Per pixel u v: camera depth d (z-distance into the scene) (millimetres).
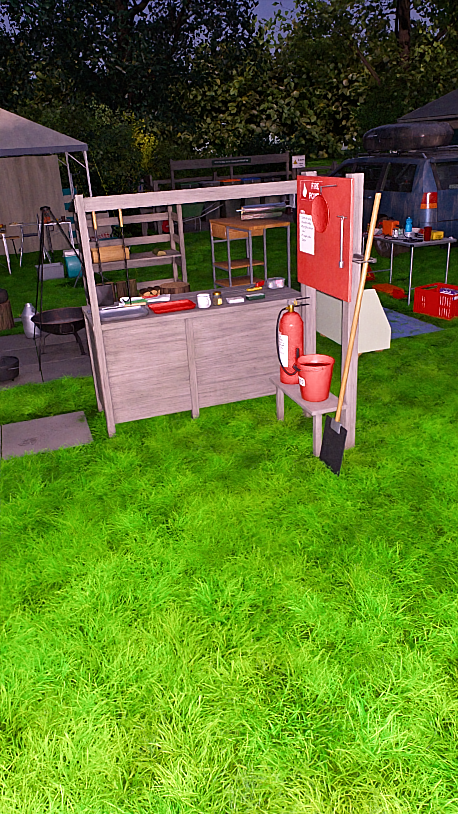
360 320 5195
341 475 3450
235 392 4349
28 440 4198
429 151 9949
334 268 3474
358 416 4207
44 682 2212
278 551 2861
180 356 4114
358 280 3393
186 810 1781
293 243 11414
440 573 2668
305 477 3493
